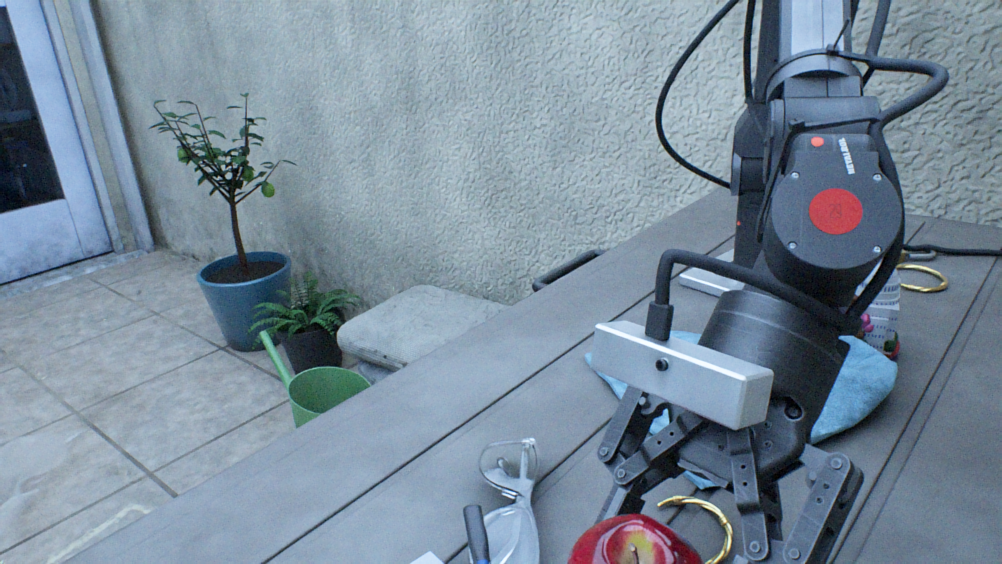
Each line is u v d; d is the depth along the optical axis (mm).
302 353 1810
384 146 1783
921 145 1016
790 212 347
